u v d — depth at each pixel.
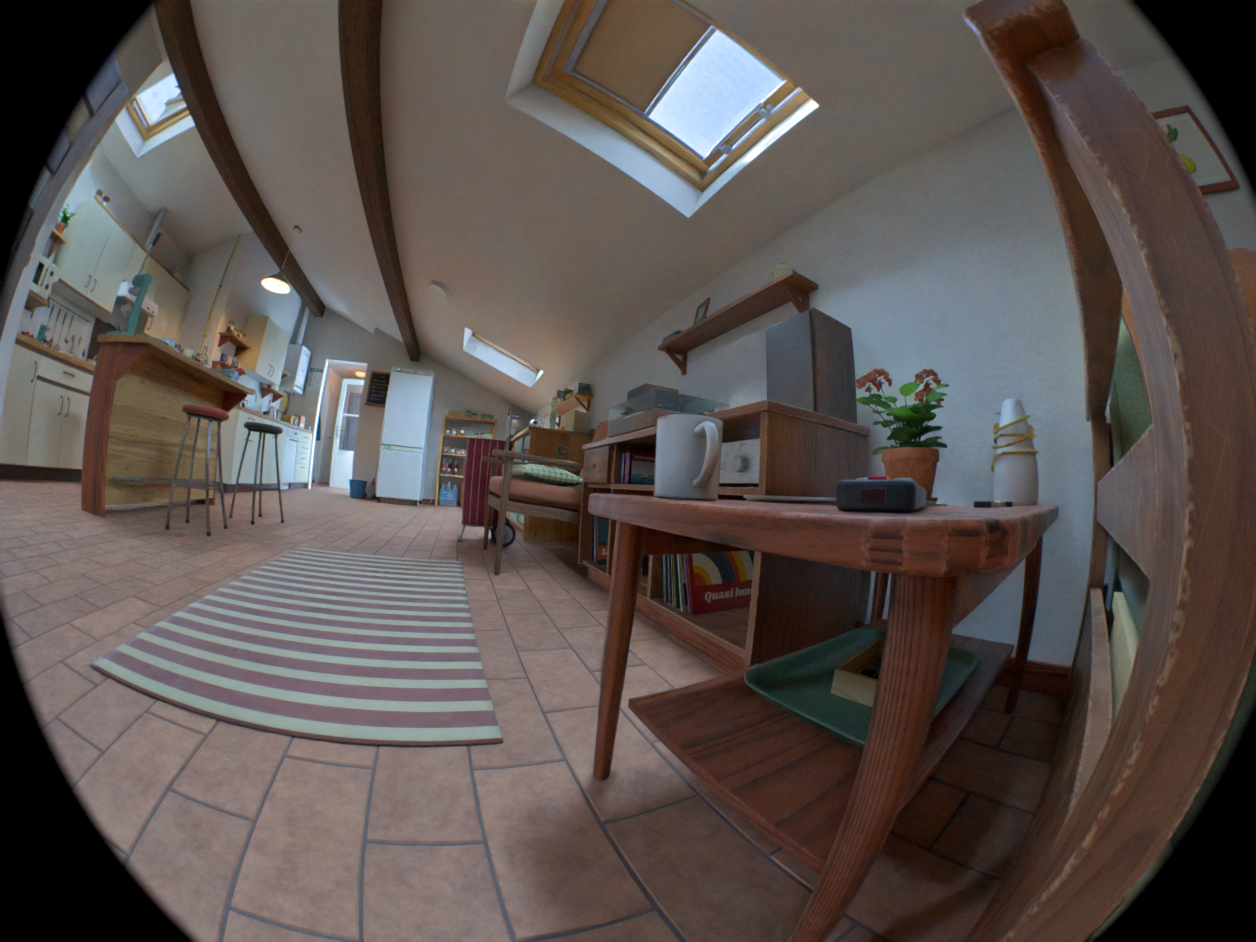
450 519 3.583
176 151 0.865
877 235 0.991
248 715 0.305
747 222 1.421
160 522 0.926
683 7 0.793
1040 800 0.139
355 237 2.530
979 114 0.553
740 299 1.409
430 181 1.719
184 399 1.303
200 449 1.540
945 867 0.173
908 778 0.132
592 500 0.446
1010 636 0.563
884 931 0.122
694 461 0.418
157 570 0.539
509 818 0.329
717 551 0.531
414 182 1.747
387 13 0.659
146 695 0.168
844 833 0.139
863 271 1.051
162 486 1.110
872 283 1.022
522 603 1.283
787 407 0.799
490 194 1.737
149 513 0.958
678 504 0.289
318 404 4.778
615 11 0.860
